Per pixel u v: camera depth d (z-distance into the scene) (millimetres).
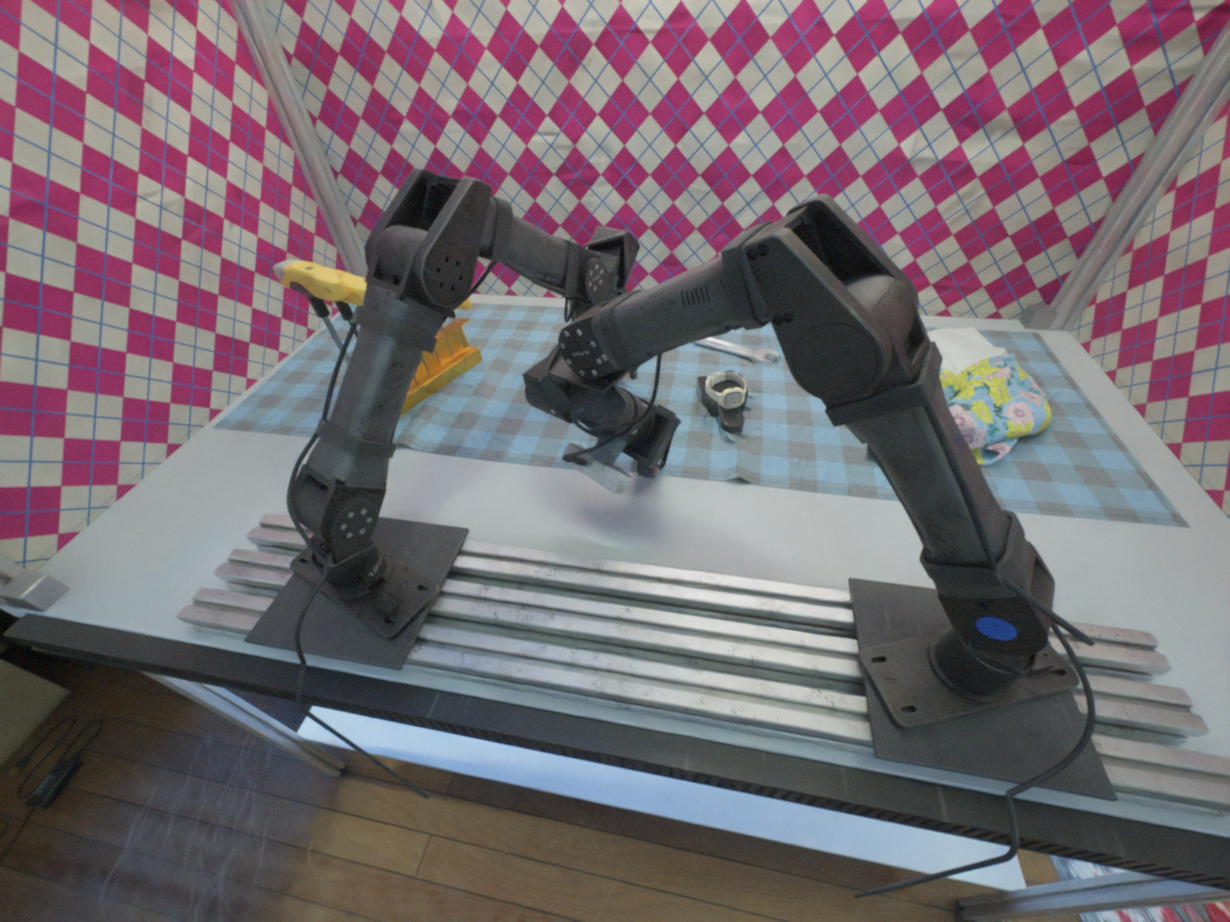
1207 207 722
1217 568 598
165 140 774
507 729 509
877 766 469
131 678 1515
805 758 480
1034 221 887
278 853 1192
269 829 1227
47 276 655
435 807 1244
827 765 474
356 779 1296
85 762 1353
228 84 860
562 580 580
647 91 857
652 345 426
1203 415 696
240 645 584
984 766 425
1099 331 899
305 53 911
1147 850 419
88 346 706
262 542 653
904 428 335
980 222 903
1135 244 841
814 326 313
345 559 502
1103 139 792
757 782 466
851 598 544
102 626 614
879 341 296
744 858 1147
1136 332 820
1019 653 394
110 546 698
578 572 588
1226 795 408
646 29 799
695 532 670
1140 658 488
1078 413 804
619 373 519
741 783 477
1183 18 687
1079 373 879
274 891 1142
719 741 492
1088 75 744
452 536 625
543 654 518
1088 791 409
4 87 598
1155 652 499
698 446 782
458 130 955
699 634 533
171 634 598
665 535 669
